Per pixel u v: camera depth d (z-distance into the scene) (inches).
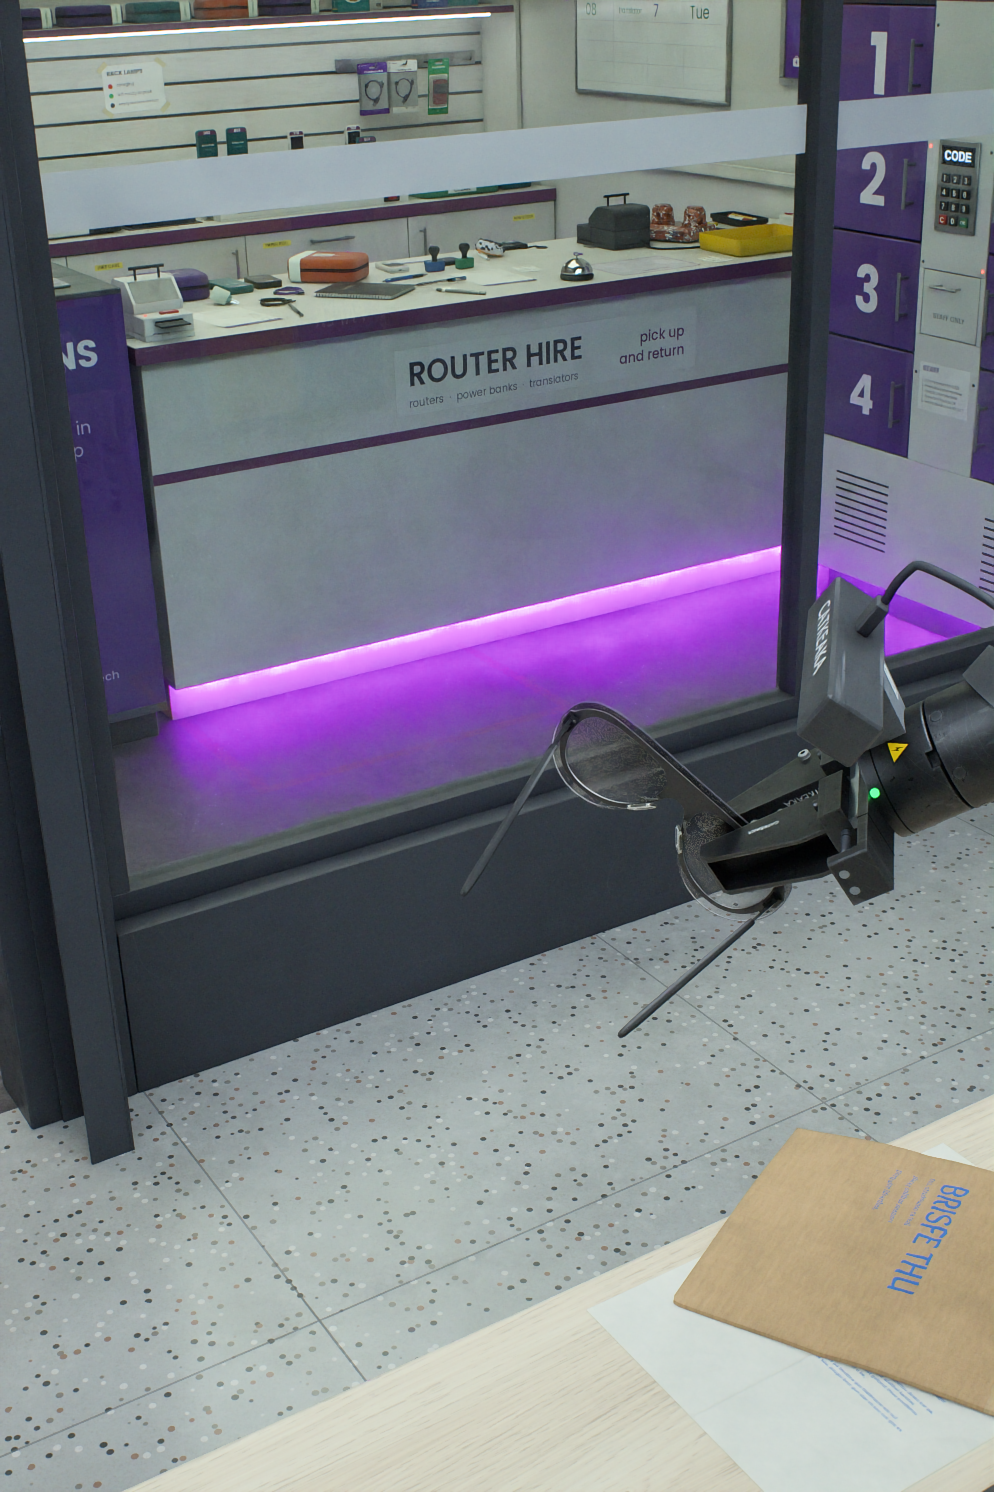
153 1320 96.65
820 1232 45.11
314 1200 105.58
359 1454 39.10
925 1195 46.26
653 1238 101.69
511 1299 97.44
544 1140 110.26
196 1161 109.25
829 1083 114.86
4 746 102.59
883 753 33.36
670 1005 123.73
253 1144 110.66
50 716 97.65
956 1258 43.92
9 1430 89.63
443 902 123.86
